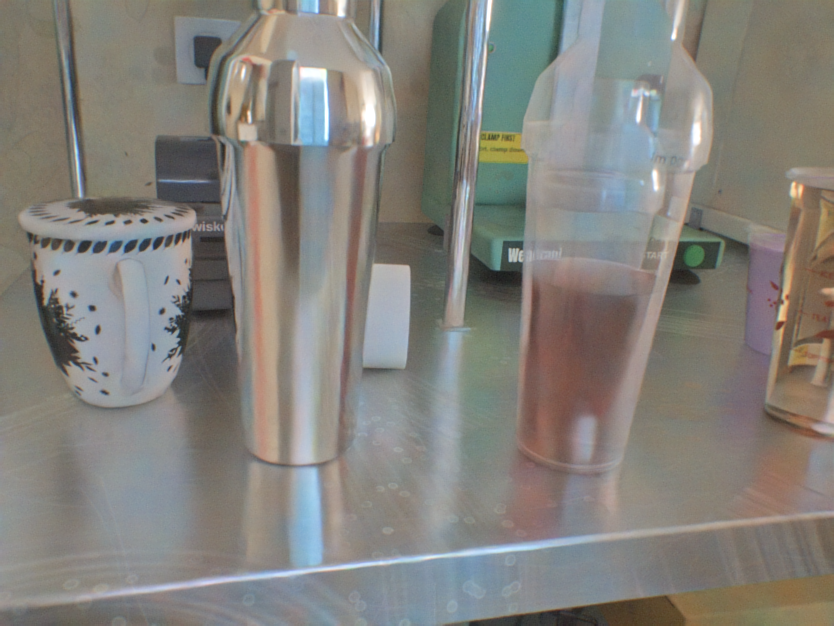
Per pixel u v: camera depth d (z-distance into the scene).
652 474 0.390
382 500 0.350
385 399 0.455
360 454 0.390
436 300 0.657
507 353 0.544
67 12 0.789
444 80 0.826
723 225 0.945
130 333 0.361
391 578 0.312
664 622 0.935
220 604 0.294
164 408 0.425
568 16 0.765
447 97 0.816
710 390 0.503
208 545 0.310
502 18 0.774
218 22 0.950
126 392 0.412
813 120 0.798
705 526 0.349
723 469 0.400
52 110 0.945
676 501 0.366
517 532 0.333
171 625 0.292
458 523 0.336
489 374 0.504
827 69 0.779
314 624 0.309
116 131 0.972
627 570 0.345
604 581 0.343
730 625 0.908
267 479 0.361
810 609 0.930
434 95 0.868
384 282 0.469
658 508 0.359
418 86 1.051
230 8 0.957
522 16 0.778
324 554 0.309
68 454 0.372
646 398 0.483
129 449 0.380
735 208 0.922
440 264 0.779
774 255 0.546
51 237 0.373
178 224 0.395
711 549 0.354
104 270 0.377
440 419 0.434
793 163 0.827
